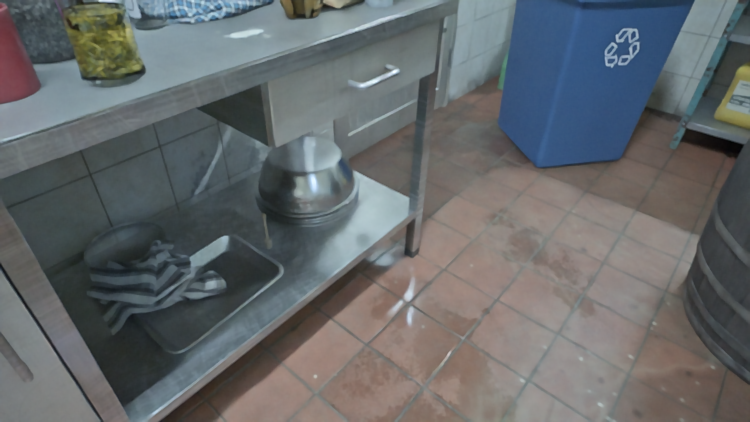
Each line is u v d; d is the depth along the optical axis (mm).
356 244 1294
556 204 1812
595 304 1405
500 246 1611
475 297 1420
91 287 1114
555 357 1252
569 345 1284
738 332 1160
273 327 1085
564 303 1407
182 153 1365
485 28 2507
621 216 1758
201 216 1381
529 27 1908
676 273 1518
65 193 1151
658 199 1852
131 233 1266
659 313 1382
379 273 1494
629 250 1606
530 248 1605
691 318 1338
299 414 1110
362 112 1989
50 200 1130
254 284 1165
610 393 1169
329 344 1273
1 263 566
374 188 1514
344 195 1377
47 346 641
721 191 1244
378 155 2085
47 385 665
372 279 1473
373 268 1512
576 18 1607
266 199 1365
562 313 1375
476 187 1895
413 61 1052
